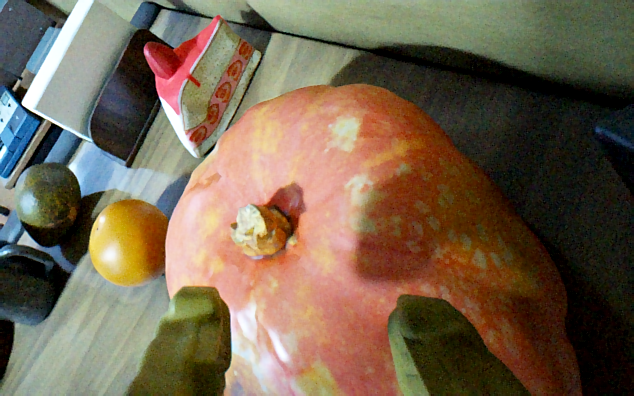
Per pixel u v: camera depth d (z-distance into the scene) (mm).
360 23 263
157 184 383
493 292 122
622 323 143
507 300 121
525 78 194
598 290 149
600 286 149
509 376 80
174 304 113
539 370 115
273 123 210
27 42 1485
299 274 152
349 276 139
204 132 346
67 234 440
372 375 122
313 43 333
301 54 337
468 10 175
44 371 340
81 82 416
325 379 127
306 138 187
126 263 285
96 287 360
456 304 121
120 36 438
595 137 108
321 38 331
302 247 158
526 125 185
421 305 91
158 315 293
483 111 202
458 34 198
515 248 126
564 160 170
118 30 437
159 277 316
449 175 143
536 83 192
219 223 195
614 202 156
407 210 138
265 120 217
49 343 358
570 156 169
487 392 77
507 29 169
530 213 169
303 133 191
